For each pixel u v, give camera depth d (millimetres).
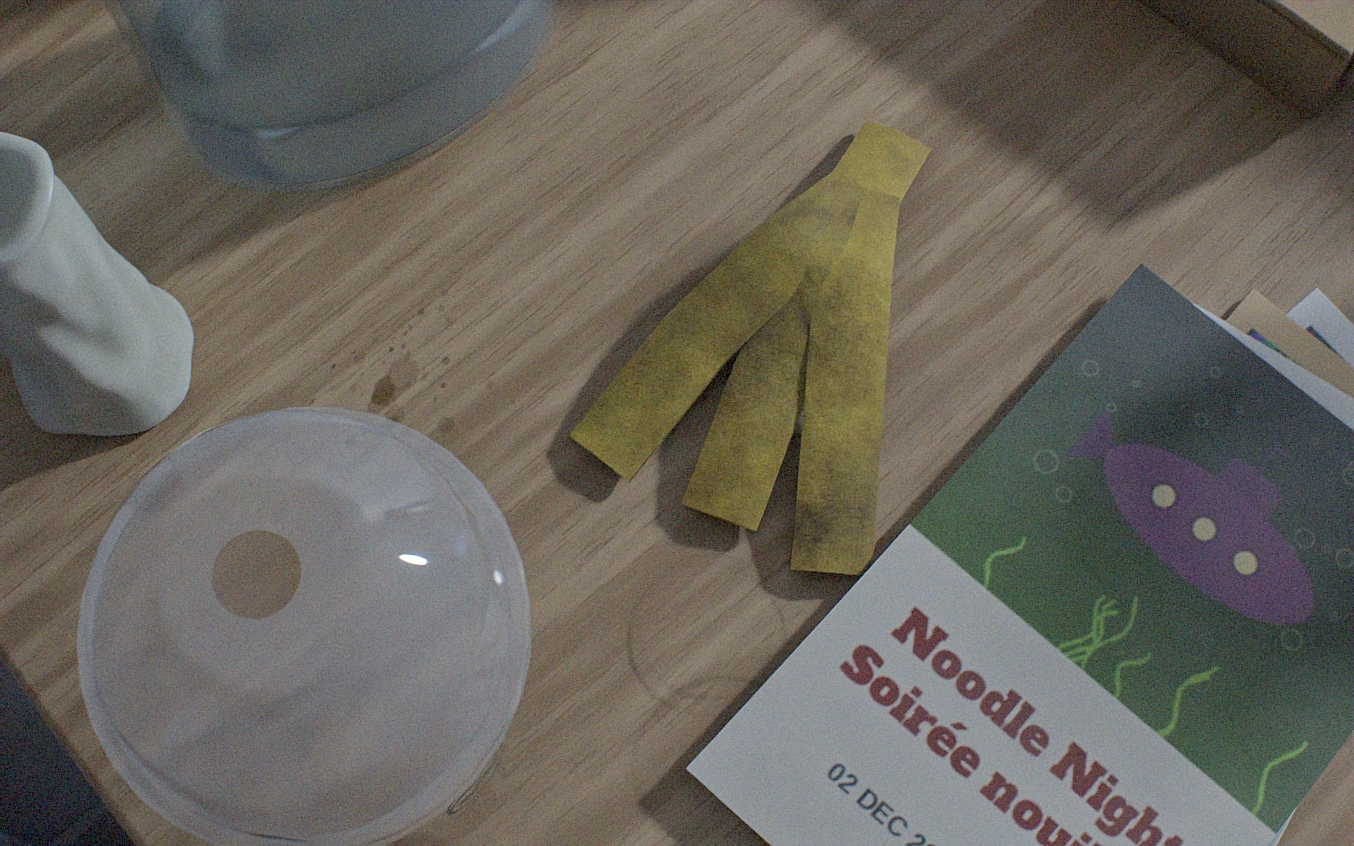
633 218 543
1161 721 466
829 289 508
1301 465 496
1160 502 493
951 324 526
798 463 508
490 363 523
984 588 484
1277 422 502
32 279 429
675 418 506
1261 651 473
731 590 493
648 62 566
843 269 509
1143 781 460
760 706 472
